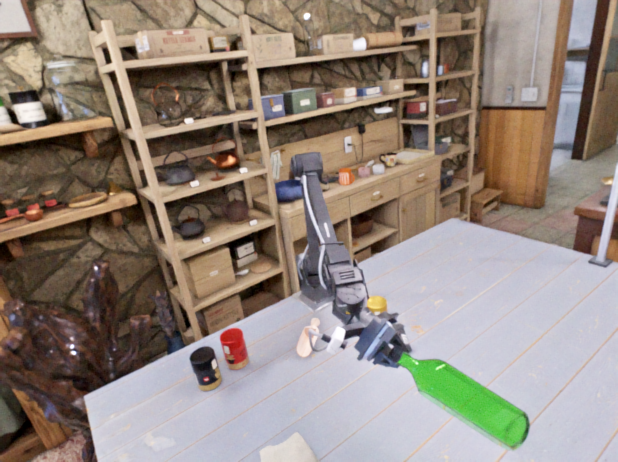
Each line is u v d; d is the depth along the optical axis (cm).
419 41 328.6
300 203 242.8
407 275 152.4
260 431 94.3
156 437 96.2
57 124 178.1
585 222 181.4
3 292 179.3
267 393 105.1
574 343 108.9
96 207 185.9
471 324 121.4
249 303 279.2
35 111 171.4
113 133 206.4
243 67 216.6
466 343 113.9
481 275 146.3
